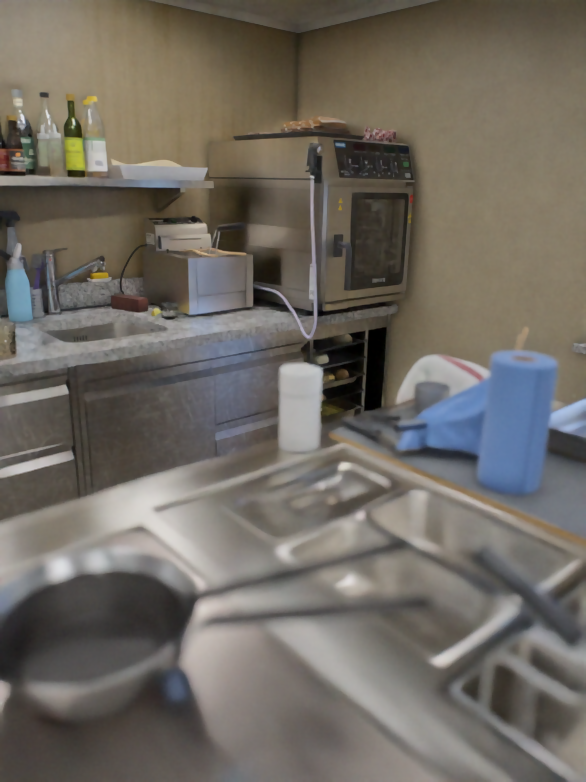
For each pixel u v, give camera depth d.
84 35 2.509
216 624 0.632
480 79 2.465
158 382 2.296
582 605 0.925
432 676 0.736
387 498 1.146
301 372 1.283
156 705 0.646
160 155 2.838
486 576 1.082
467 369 1.572
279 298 2.757
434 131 2.664
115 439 2.226
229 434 2.567
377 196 2.632
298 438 1.308
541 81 2.289
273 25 3.041
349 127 3.013
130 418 2.244
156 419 2.316
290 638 0.778
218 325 2.459
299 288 2.646
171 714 0.635
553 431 1.305
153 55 2.707
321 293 2.559
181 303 2.612
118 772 0.572
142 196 2.830
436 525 1.157
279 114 3.195
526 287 2.478
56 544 0.965
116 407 2.198
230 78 2.969
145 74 2.705
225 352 2.449
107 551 0.788
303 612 0.611
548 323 2.437
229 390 2.502
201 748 0.598
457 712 0.687
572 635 0.574
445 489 1.169
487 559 0.629
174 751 0.594
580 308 2.332
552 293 2.403
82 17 2.488
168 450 2.384
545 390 1.073
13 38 2.352
